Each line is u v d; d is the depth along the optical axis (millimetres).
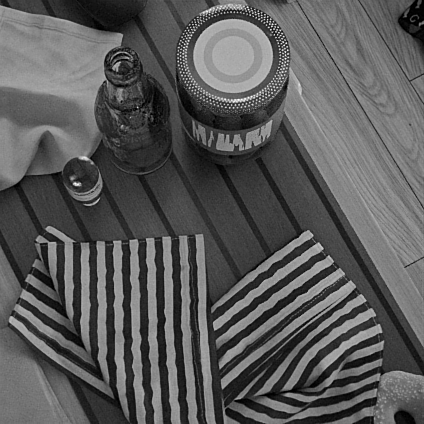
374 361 913
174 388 903
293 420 905
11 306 937
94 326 916
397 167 1733
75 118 957
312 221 954
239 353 914
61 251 926
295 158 968
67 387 920
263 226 953
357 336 918
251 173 965
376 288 939
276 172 965
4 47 995
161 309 928
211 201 959
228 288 939
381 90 1766
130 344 915
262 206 958
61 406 916
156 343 915
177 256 944
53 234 944
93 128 947
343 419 900
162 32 999
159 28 1000
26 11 1005
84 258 933
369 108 1759
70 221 955
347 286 935
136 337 918
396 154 1739
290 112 981
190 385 903
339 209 957
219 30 829
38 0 1008
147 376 905
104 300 927
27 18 1002
